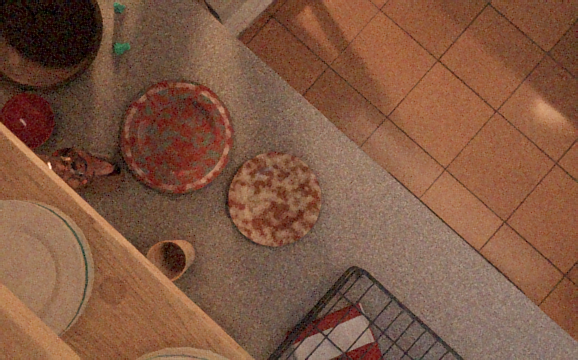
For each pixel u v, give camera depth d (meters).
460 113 2.003
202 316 0.701
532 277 1.964
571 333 1.950
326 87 2.020
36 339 0.382
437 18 2.025
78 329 0.698
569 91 1.999
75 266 0.652
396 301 0.952
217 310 1.081
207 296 1.083
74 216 0.706
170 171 1.090
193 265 1.087
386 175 1.089
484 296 1.071
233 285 1.083
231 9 1.837
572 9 2.016
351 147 1.094
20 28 1.101
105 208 1.098
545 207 1.977
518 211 1.978
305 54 2.028
